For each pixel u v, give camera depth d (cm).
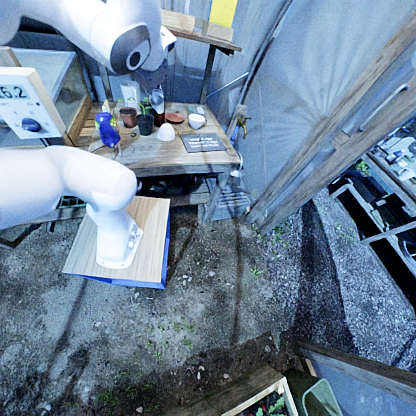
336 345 101.7
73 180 26.8
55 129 34.0
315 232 162.7
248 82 113.1
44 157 19.4
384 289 139.9
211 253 125.1
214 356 86.0
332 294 125.0
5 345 64.8
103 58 23.7
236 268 122.6
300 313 111.2
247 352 90.8
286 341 97.9
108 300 90.4
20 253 90.5
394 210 183.5
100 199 28.2
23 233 97.5
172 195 116.6
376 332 112.2
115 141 64.6
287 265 132.8
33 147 47.0
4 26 10.2
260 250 136.1
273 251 137.2
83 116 68.0
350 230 178.6
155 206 69.2
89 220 58.5
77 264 48.9
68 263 48.2
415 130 134.0
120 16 20.1
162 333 87.7
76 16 19.7
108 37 21.1
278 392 66.5
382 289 138.4
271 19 75.5
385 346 106.6
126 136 70.1
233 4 48.0
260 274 123.2
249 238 140.2
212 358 85.1
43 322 74.8
